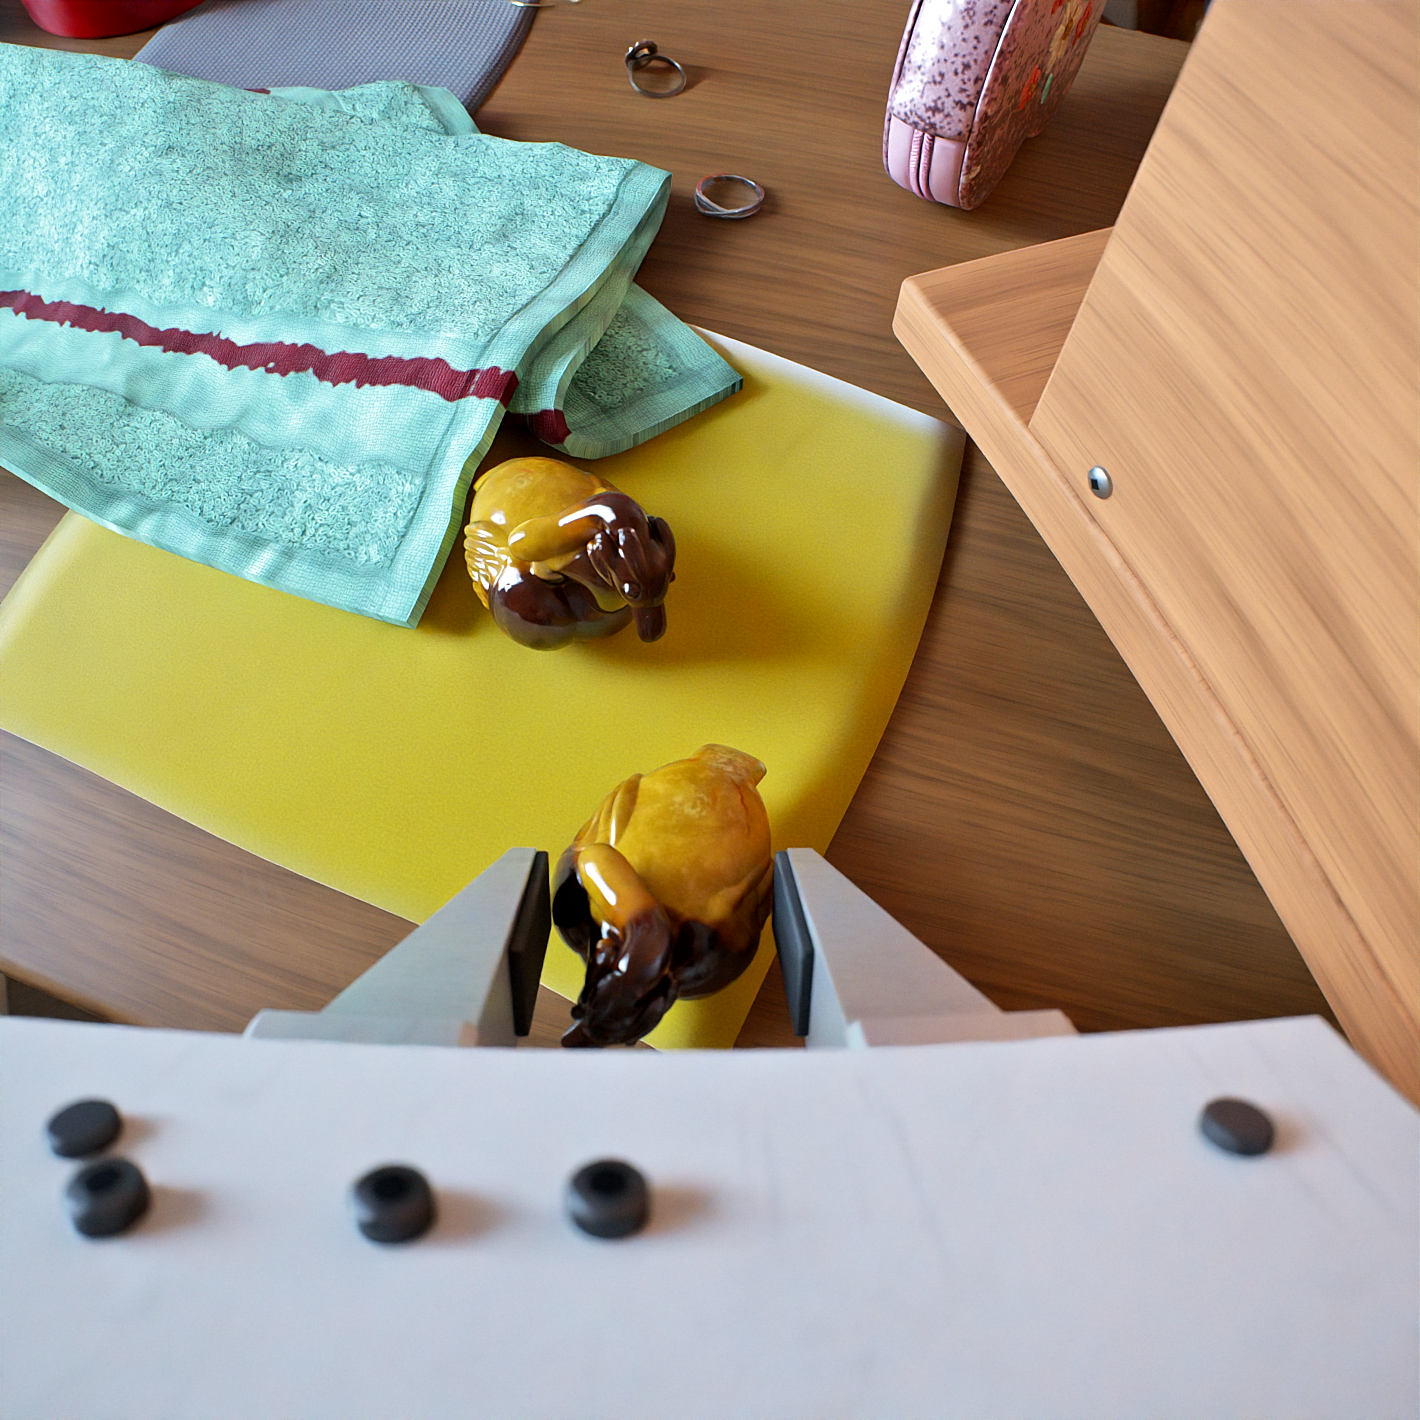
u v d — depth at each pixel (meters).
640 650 0.198
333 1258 0.057
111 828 0.185
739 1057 0.080
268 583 0.204
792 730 0.191
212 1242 0.058
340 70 0.295
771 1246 0.060
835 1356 0.051
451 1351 0.051
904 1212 0.062
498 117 0.280
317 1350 0.050
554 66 0.293
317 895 0.180
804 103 0.282
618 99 0.283
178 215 0.232
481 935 0.125
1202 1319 0.052
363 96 0.265
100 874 0.181
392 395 0.208
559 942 0.174
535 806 0.185
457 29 0.304
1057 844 0.182
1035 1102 0.073
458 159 0.251
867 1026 0.099
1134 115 0.283
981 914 0.177
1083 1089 0.074
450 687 0.195
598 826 0.162
